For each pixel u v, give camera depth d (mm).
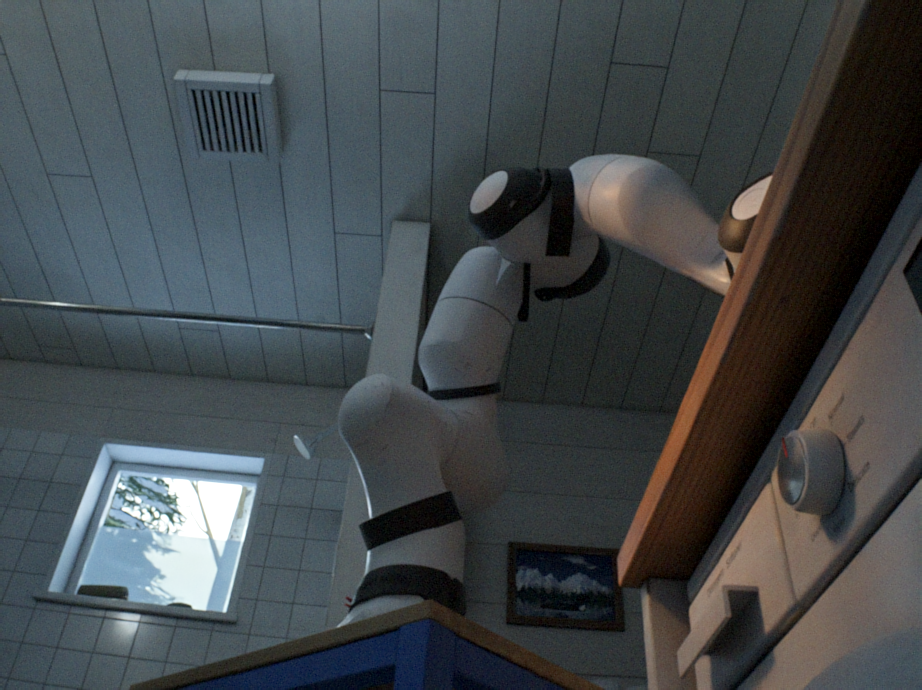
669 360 2794
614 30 1959
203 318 2191
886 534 405
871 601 412
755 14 1898
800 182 438
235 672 749
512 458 2843
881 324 423
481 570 2554
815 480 449
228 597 2577
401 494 957
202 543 2702
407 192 2361
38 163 2375
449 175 2307
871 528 422
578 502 2730
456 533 951
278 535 2604
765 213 480
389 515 931
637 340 2734
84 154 2341
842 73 390
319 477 2756
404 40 2021
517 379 2923
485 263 1145
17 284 2760
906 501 389
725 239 797
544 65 2042
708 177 2245
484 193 1092
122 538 2701
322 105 2172
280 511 2663
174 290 2723
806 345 528
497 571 2553
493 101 2127
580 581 2529
